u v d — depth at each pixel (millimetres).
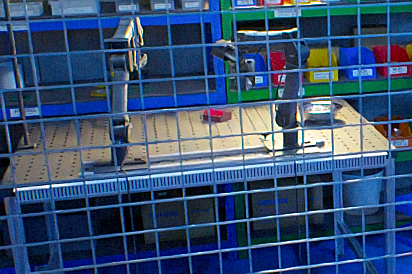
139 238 4372
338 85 4259
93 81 4339
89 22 3845
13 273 4081
